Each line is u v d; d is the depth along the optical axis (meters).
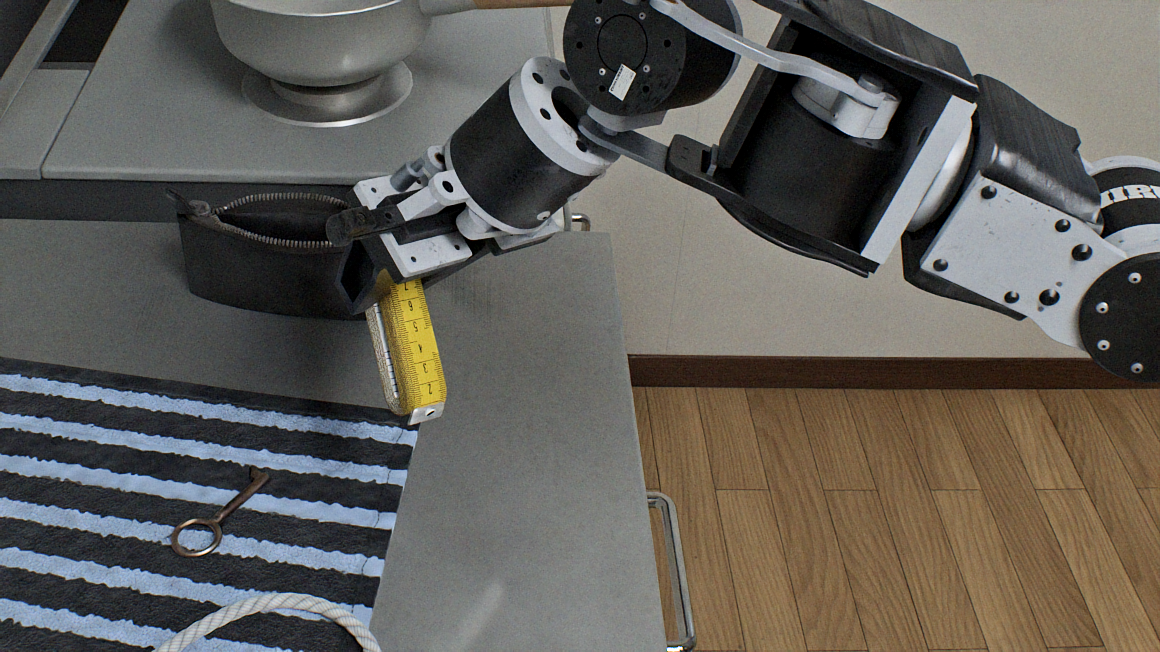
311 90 0.987
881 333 1.839
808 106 0.484
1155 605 1.548
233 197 0.935
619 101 0.494
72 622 0.595
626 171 1.693
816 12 0.468
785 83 0.506
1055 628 1.523
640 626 0.602
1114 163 0.506
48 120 0.976
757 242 1.753
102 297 0.807
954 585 1.582
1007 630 1.522
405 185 0.549
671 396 1.876
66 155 0.935
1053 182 0.450
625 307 1.819
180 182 0.929
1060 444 1.790
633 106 0.490
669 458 1.771
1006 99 0.487
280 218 0.787
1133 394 1.877
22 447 0.690
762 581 1.591
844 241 0.496
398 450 0.693
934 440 1.799
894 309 1.814
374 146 0.950
